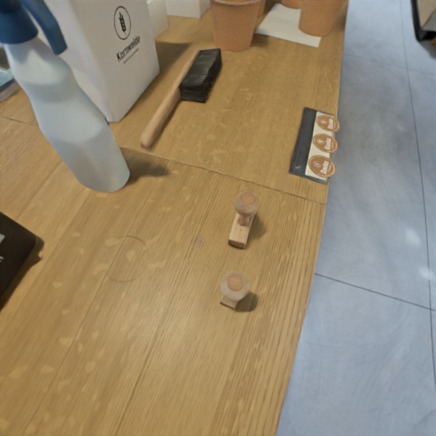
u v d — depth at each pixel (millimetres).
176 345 260
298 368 1025
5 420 222
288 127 418
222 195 351
